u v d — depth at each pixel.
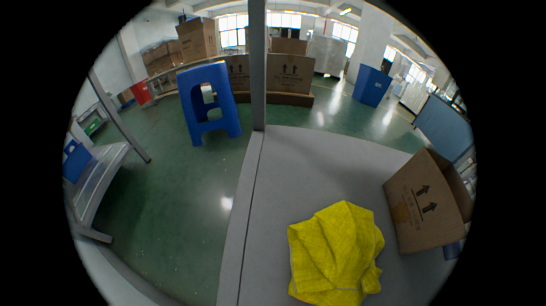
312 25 4.454
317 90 1.497
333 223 0.203
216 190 0.547
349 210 0.213
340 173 0.310
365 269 0.151
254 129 0.404
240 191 0.274
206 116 0.902
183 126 0.881
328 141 0.387
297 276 0.158
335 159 0.339
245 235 0.219
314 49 1.895
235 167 0.627
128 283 0.159
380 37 1.093
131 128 1.020
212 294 0.288
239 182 0.288
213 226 0.450
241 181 0.289
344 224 0.193
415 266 0.130
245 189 0.278
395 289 0.115
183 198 0.512
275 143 0.368
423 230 0.119
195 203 0.503
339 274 0.135
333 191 0.278
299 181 0.293
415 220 0.148
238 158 0.662
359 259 0.163
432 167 0.118
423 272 0.109
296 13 3.581
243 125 0.848
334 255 0.157
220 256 0.383
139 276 0.245
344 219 0.200
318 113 1.014
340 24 3.866
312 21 4.189
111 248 0.265
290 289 0.147
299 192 0.276
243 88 0.985
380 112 1.381
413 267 0.131
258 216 0.243
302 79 0.869
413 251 0.127
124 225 0.369
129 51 1.246
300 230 0.205
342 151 0.362
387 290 0.121
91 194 0.236
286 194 0.273
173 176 0.582
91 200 0.227
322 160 0.335
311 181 0.294
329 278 0.139
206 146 0.720
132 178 0.556
